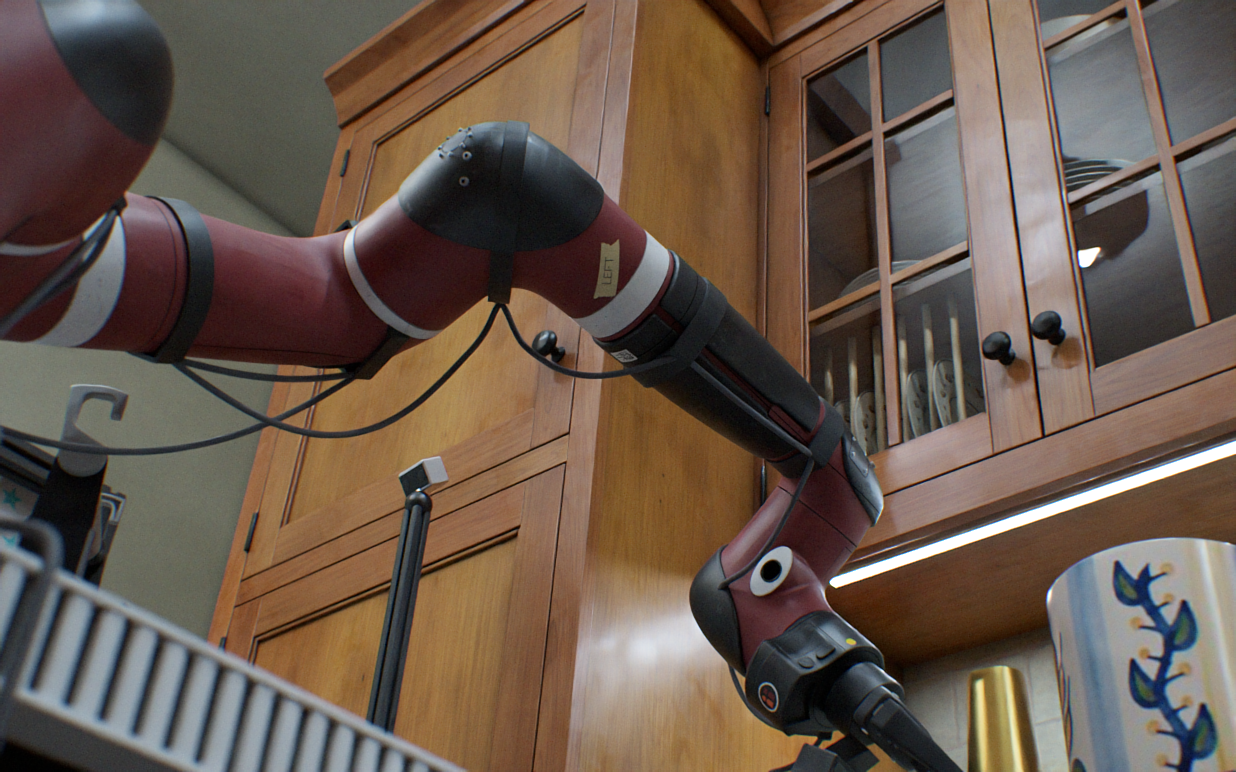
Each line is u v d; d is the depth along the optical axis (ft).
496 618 5.026
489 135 3.525
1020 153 5.886
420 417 6.012
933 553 5.506
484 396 5.782
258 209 12.097
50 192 2.240
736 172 6.800
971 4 6.575
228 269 3.347
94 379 10.253
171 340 3.279
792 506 3.997
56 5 2.214
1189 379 4.830
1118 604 3.452
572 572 4.846
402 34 7.742
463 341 6.098
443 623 5.205
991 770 3.505
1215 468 5.056
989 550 5.546
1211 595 3.395
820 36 7.218
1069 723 3.474
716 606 4.090
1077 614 3.538
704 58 6.971
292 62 10.877
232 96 11.174
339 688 5.413
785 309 6.336
